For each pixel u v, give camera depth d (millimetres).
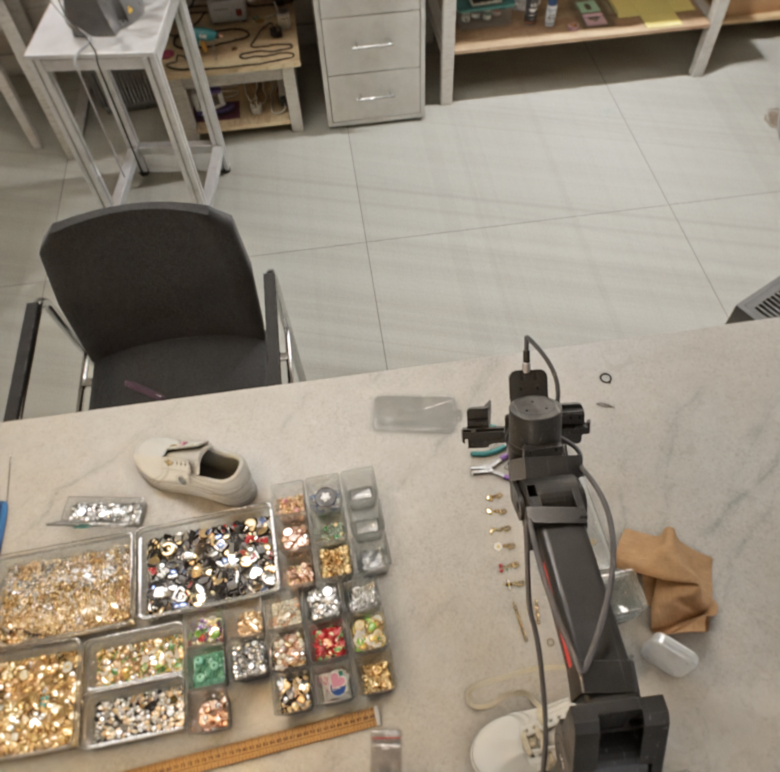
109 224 1545
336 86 2849
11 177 2892
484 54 3314
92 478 1266
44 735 1015
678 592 1088
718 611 1112
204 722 1017
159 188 2836
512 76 3211
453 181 2822
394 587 1144
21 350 1519
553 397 1341
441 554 1173
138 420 1332
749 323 1431
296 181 2842
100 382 1743
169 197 2804
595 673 628
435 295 2489
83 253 1573
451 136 2980
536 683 1058
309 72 3262
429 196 2776
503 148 2930
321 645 1052
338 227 2690
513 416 803
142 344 1806
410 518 1210
